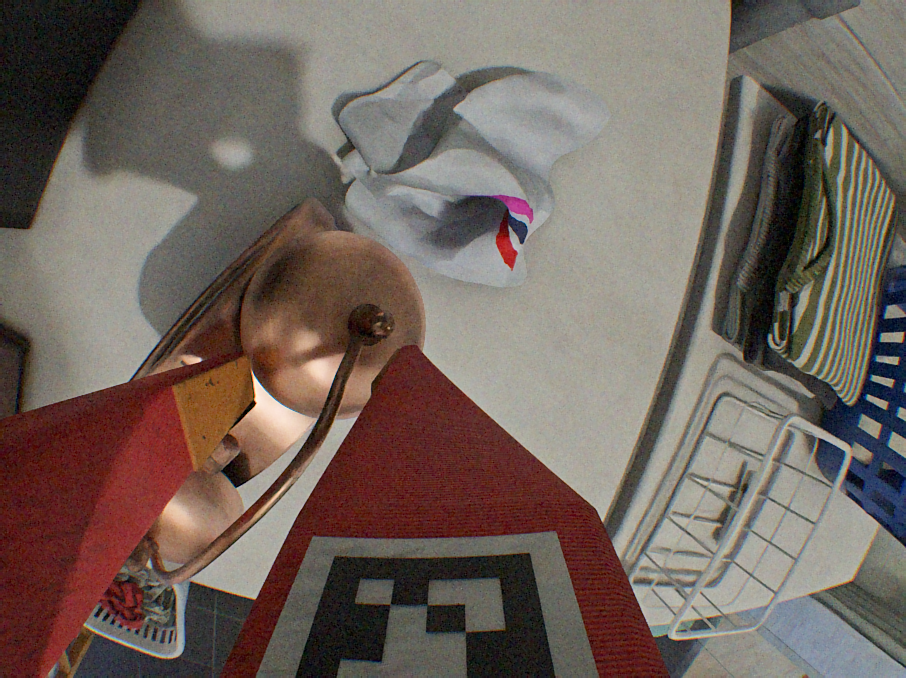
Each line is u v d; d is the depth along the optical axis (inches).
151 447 2.39
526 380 10.16
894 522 8.68
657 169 10.18
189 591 41.90
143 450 2.31
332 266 3.94
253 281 4.08
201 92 7.76
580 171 9.75
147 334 8.24
